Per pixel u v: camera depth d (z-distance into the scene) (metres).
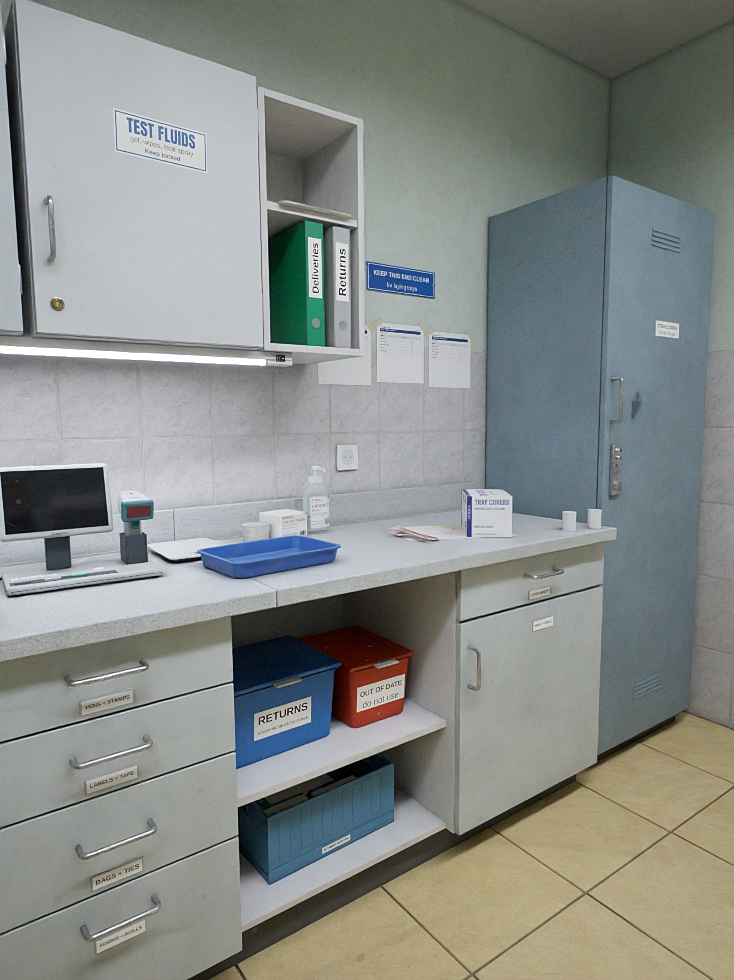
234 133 1.463
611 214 2.014
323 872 1.603
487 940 1.535
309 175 1.905
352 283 1.769
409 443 2.295
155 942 1.266
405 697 1.906
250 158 1.491
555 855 1.831
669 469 2.344
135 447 1.733
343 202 1.775
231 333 1.501
